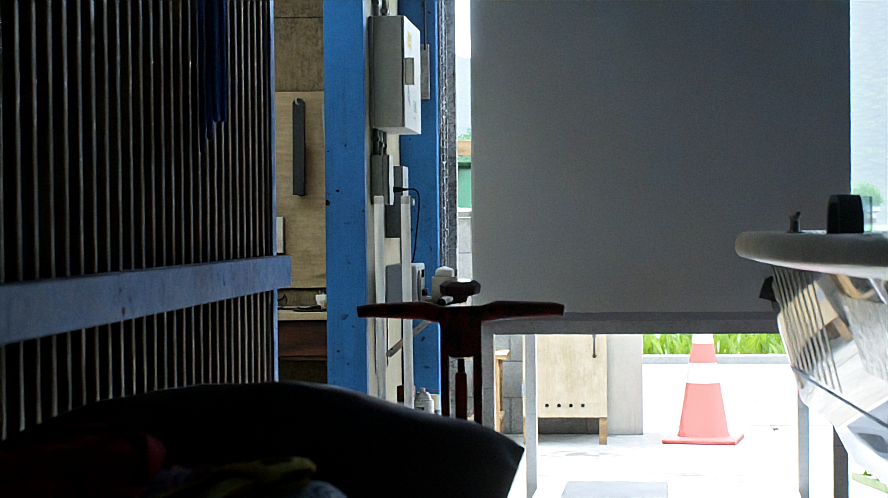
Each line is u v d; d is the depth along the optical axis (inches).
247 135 138.19
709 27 184.35
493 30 186.99
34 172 86.13
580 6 185.88
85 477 57.02
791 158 183.60
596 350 364.58
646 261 185.53
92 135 95.98
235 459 70.00
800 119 183.42
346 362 202.90
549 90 186.41
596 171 185.98
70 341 91.65
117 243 100.98
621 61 185.47
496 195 187.25
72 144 93.31
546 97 186.46
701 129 184.63
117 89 100.94
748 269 184.31
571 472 325.80
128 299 95.95
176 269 106.73
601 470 328.03
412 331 211.44
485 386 188.37
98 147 98.26
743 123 184.11
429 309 133.32
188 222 118.37
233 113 133.17
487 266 187.49
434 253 238.61
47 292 82.09
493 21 186.97
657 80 185.07
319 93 243.90
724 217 184.51
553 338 365.24
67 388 91.19
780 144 183.71
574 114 186.14
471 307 133.50
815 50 183.13
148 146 108.32
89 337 95.98
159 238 110.89
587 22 185.82
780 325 145.15
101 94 98.32
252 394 71.43
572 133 186.20
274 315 146.58
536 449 243.95
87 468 57.07
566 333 187.27
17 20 83.87
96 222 96.51
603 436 365.15
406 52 209.98
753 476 318.46
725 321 185.30
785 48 183.48
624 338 381.34
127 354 103.49
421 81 237.88
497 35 186.95
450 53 240.22
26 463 56.42
